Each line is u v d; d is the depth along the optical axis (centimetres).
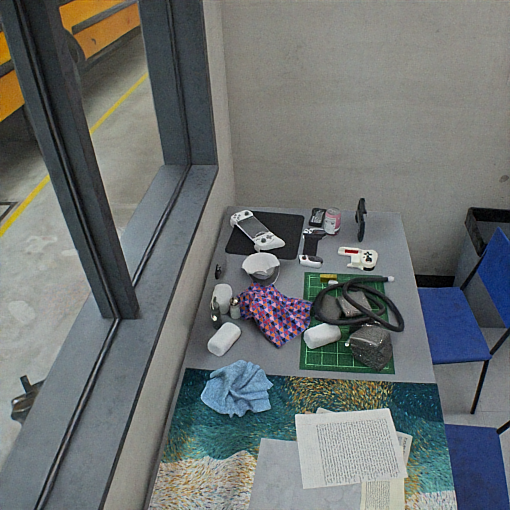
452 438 140.9
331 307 149.7
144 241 141.7
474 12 159.8
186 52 148.9
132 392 98.5
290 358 138.3
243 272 170.2
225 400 125.2
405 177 215.8
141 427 108.3
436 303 189.4
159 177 173.1
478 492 125.5
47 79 74.0
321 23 173.4
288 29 177.0
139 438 107.0
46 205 357.3
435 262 248.4
